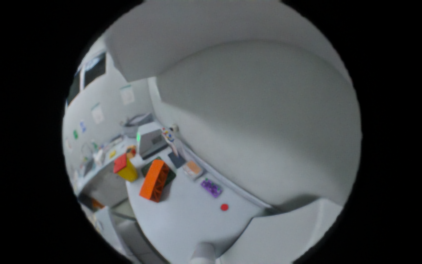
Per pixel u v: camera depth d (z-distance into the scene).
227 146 0.338
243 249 0.083
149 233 0.142
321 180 0.079
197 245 0.156
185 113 0.459
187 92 0.357
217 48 0.163
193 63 0.248
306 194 0.127
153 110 1.244
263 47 0.095
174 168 0.551
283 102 0.136
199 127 0.420
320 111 0.071
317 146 0.095
